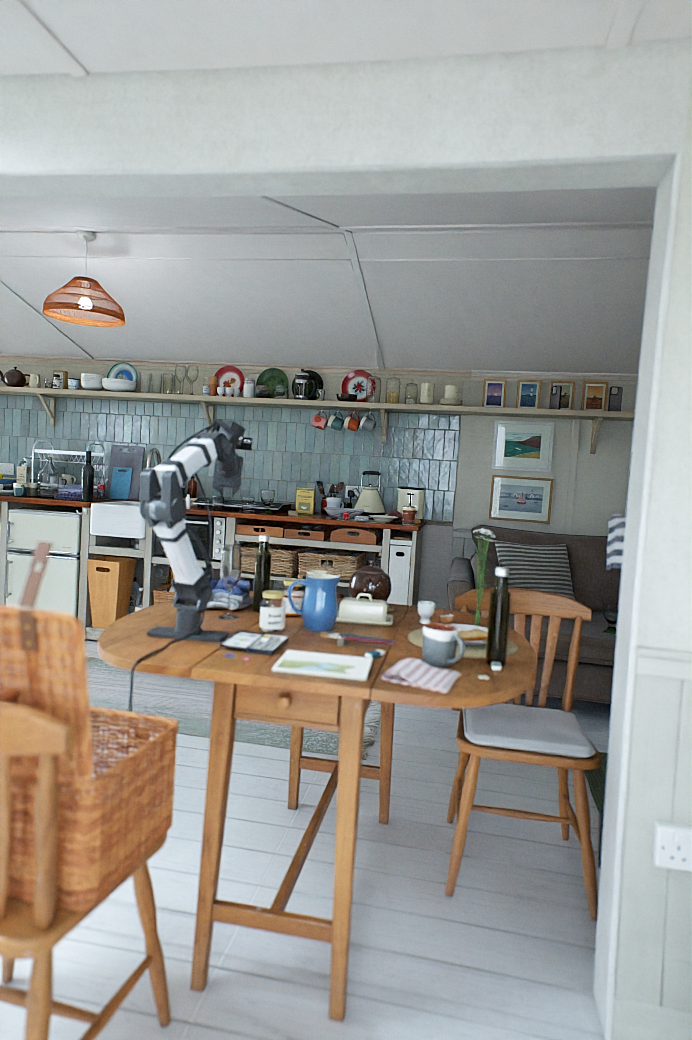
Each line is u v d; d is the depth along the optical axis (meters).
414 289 3.416
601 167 1.408
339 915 1.466
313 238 3.071
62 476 4.688
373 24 1.352
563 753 1.840
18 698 1.091
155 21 1.389
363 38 1.395
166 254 3.356
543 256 3.041
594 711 3.513
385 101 1.464
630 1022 1.454
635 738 1.429
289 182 1.560
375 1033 1.443
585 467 4.207
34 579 1.055
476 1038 1.448
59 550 4.253
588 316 3.501
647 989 1.449
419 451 4.389
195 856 2.023
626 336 3.663
